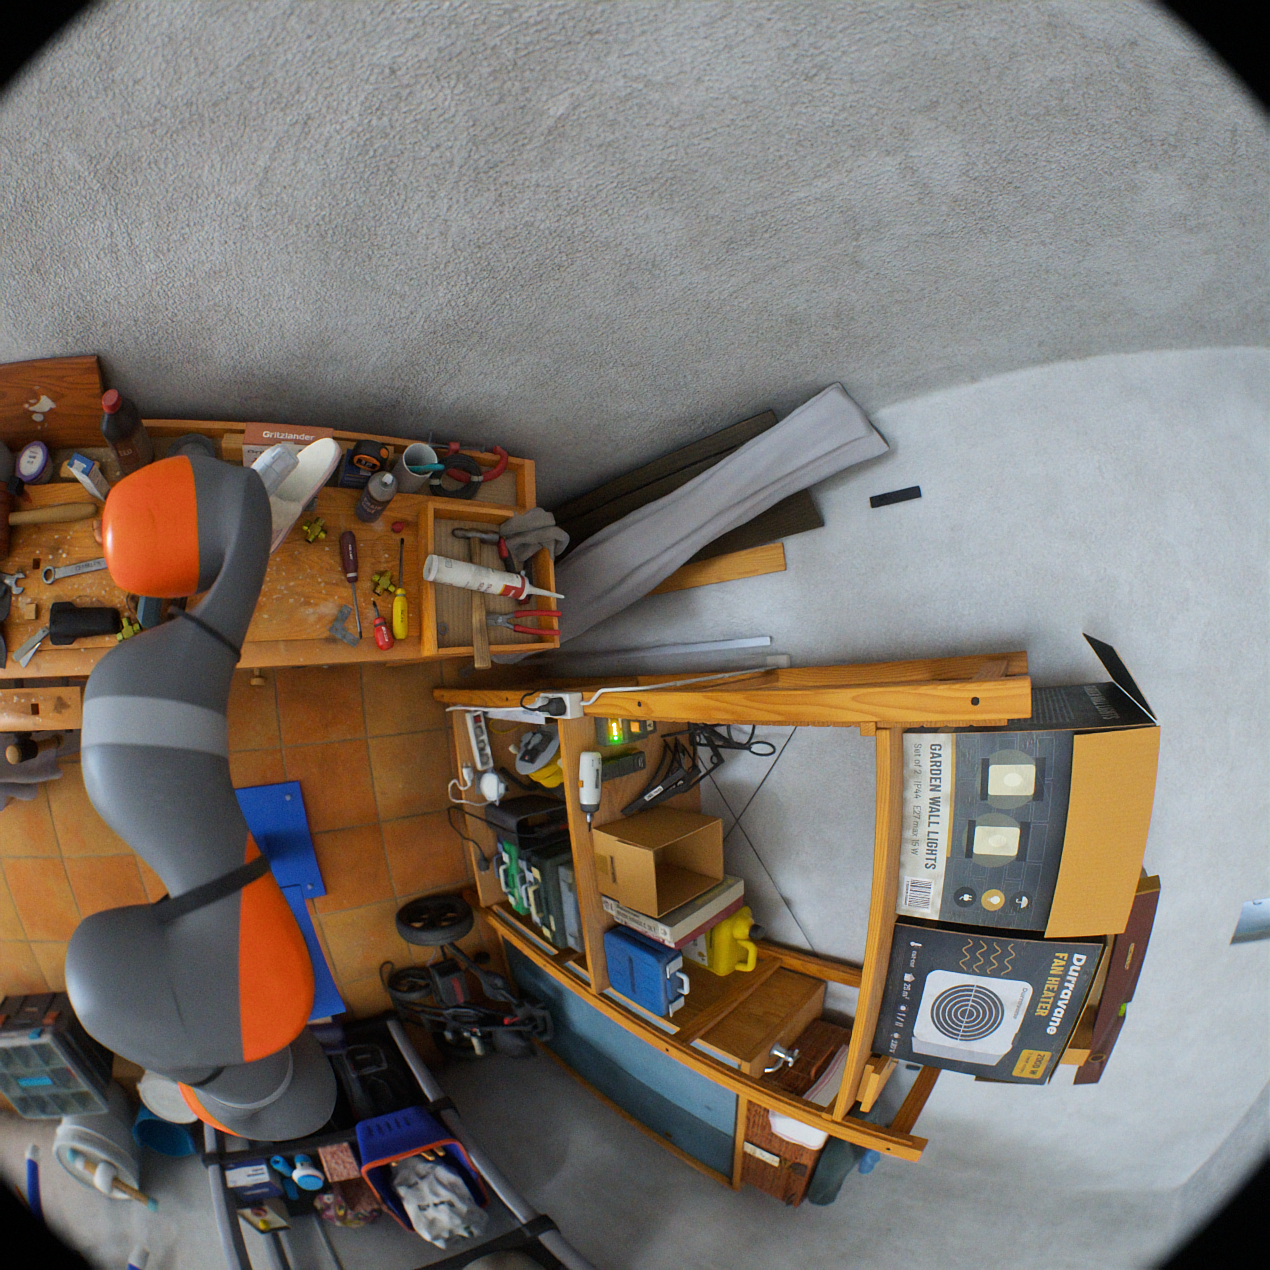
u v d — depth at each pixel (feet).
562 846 4.421
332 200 0.998
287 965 0.736
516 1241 1.392
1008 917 1.374
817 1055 2.757
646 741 3.969
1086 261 1.034
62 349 0.839
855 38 0.468
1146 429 1.561
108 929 0.458
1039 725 1.428
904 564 3.084
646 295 1.920
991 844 1.489
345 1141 2.119
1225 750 1.193
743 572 4.105
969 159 0.811
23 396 0.806
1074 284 1.228
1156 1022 1.038
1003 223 1.071
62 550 1.292
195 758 0.764
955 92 0.538
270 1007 0.637
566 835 4.956
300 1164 1.629
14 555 1.027
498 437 3.304
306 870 4.177
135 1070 1.700
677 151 1.063
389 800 5.056
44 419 1.029
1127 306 1.150
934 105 0.632
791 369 2.596
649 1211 2.304
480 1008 4.380
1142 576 1.738
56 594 1.268
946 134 0.741
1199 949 0.985
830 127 0.867
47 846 1.968
